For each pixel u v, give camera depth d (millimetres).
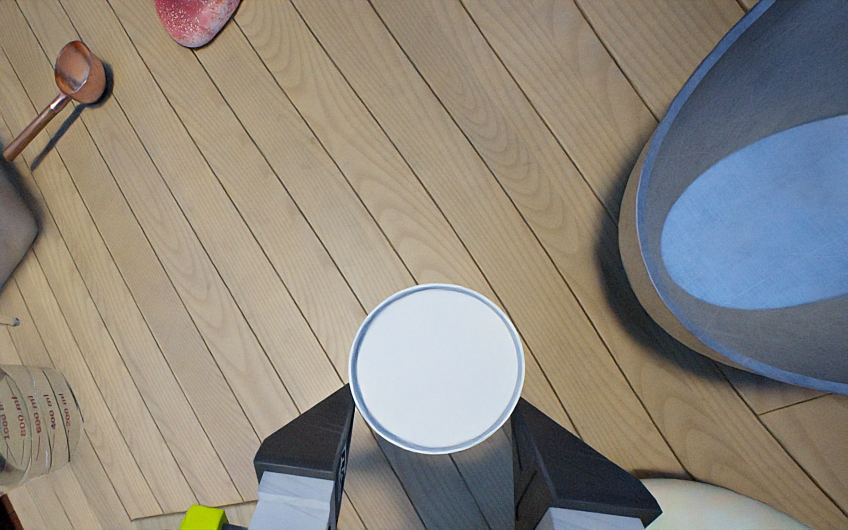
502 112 259
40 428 358
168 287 366
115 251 383
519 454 139
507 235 267
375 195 295
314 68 299
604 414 257
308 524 119
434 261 287
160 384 380
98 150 380
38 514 463
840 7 186
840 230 214
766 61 196
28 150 412
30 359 439
